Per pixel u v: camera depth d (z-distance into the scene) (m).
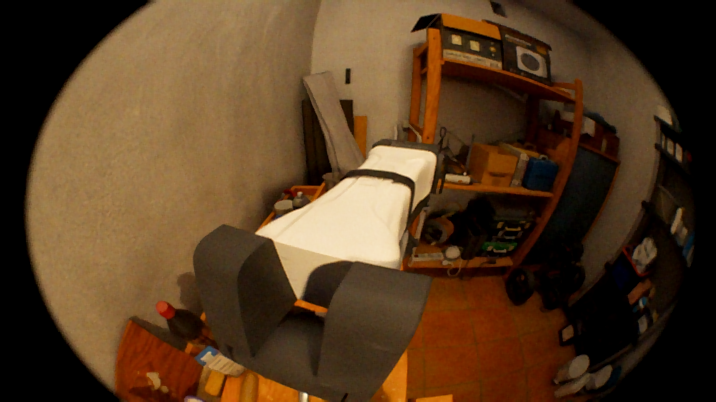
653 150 0.366
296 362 0.084
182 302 0.386
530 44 0.534
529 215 1.205
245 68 0.518
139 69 0.151
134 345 0.158
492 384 0.699
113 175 0.208
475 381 0.757
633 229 0.576
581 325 0.737
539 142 1.219
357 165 1.266
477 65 0.664
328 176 1.010
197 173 0.461
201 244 0.081
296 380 0.078
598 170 0.979
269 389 0.262
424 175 0.196
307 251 0.086
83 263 0.124
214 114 0.468
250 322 0.081
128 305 0.212
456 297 1.394
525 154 0.951
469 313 1.257
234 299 0.074
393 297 0.062
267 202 0.890
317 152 1.292
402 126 1.361
